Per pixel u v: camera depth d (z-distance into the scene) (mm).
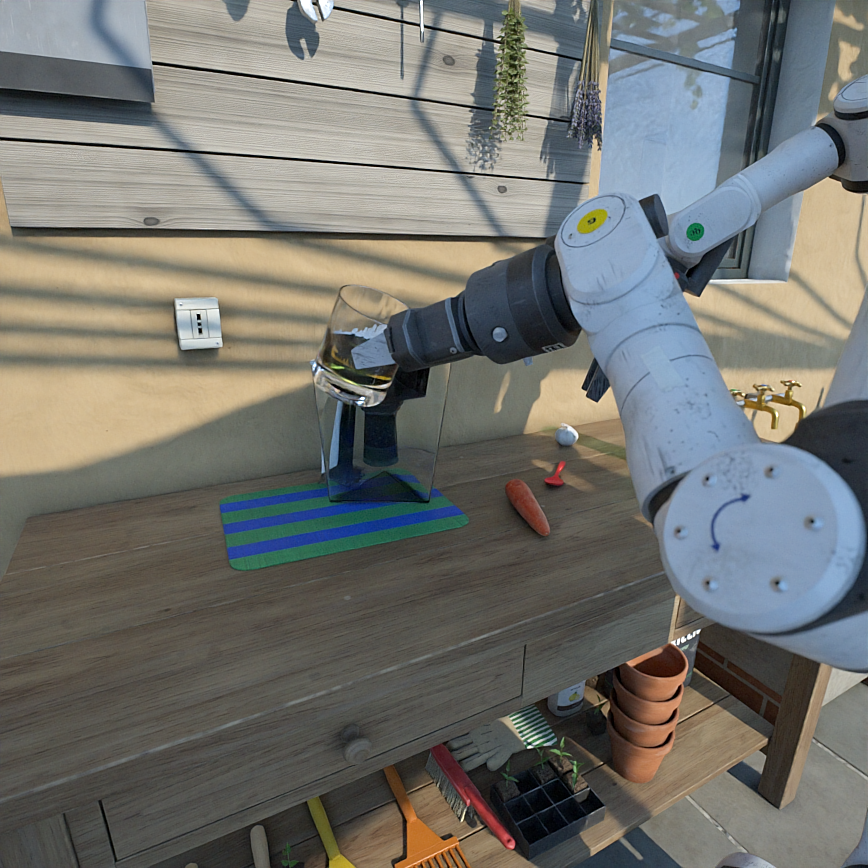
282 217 940
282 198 932
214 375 981
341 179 968
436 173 1045
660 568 752
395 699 629
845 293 1838
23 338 837
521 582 719
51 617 641
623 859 1188
